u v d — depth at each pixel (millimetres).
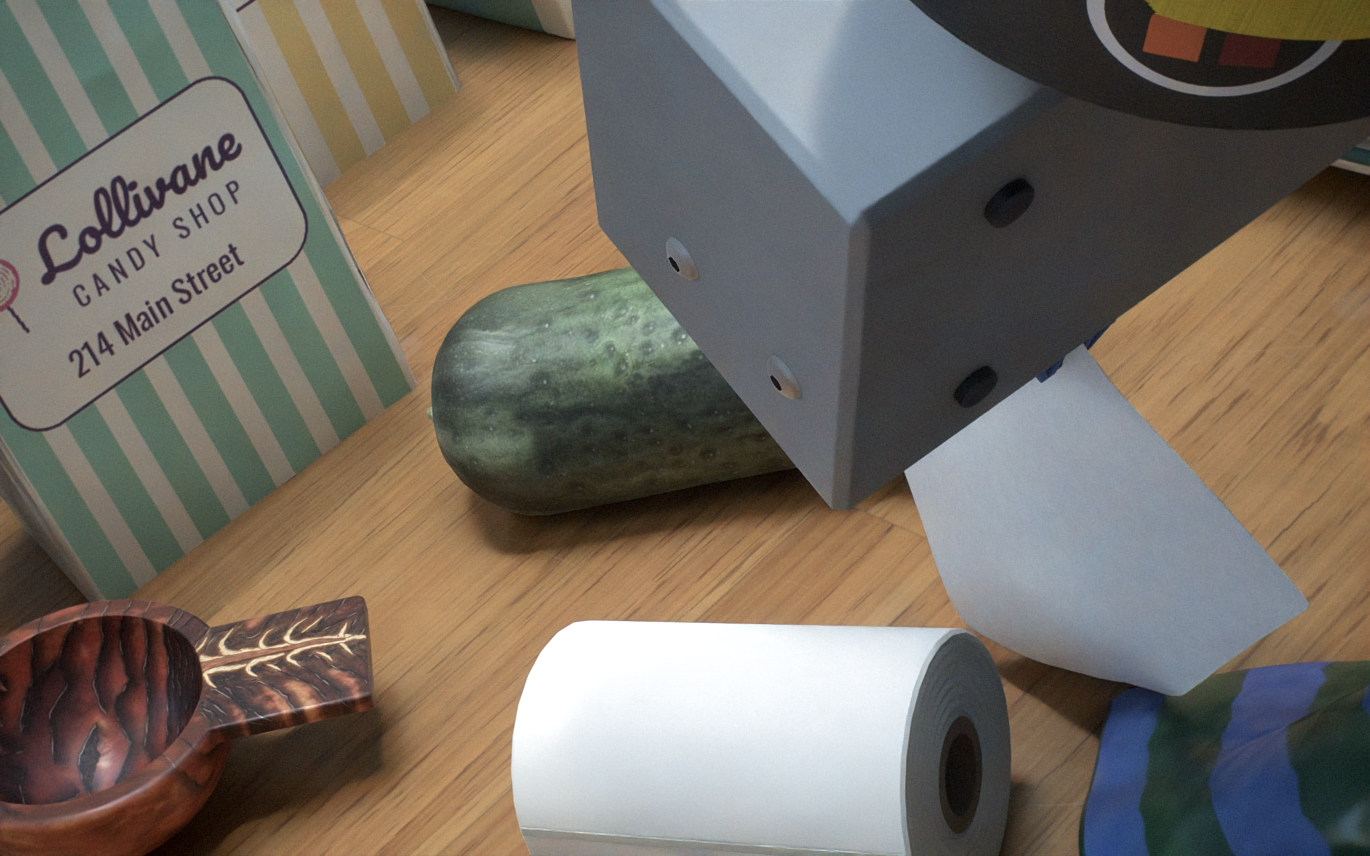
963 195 245
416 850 495
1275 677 428
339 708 503
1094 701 459
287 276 600
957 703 420
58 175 556
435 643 547
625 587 538
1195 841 382
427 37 749
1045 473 419
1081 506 415
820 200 240
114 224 569
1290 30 195
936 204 242
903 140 239
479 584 558
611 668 436
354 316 616
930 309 264
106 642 541
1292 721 403
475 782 505
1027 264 273
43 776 534
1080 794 442
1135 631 421
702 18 246
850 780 403
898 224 240
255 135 581
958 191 243
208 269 587
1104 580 421
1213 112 209
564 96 734
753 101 242
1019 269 273
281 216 593
